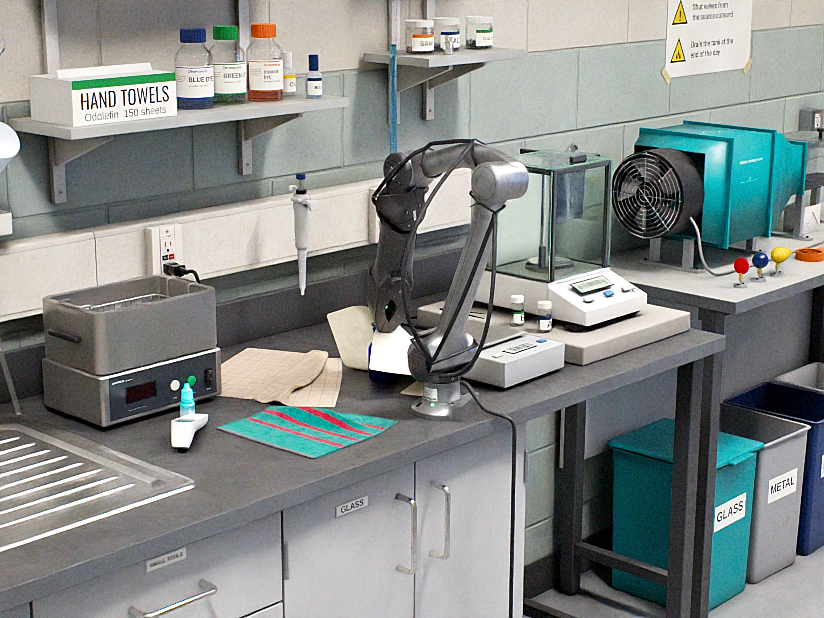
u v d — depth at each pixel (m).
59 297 2.672
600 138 3.953
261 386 2.849
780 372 4.788
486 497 2.761
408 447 2.533
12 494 2.323
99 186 2.845
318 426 2.622
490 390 2.836
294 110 2.894
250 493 2.328
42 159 2.745
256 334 3.163
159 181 2.944
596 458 4.192
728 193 3.806
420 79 3.293
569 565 4.065
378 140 3.361
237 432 2.592
